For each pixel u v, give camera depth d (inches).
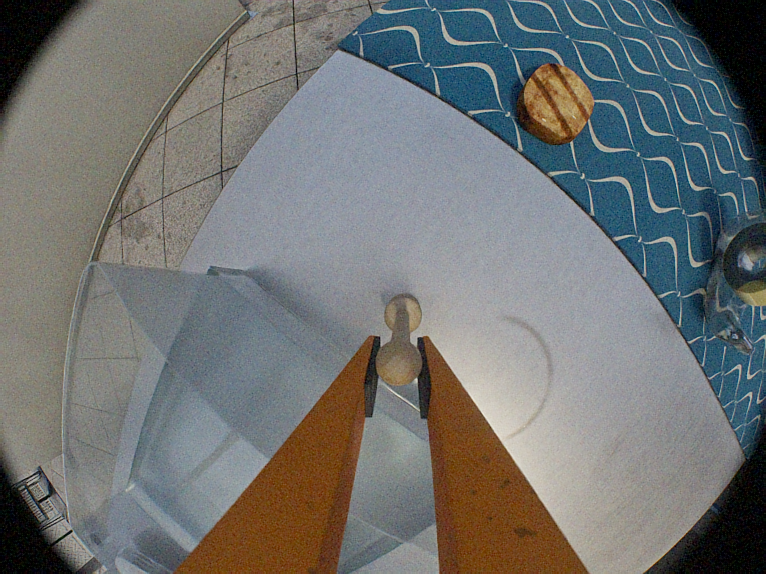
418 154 6.81
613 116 5.80
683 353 5.96
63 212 34.23
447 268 6.89
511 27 6.00
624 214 6.02
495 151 6.55
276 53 41.45
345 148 7.02
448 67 6.40
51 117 21.78
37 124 20.10
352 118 6.95
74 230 39.07
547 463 6.79
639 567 6.23
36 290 34.50
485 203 6.68
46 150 24.21
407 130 6.80
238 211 7.47
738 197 4.99
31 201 25.92
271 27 41.25
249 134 42.83
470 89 6.38
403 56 6.52
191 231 45.13
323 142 7.08
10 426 32.03
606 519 6.52
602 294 6.38
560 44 5.82
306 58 40.85
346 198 7.09
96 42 20.32
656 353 6.15
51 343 43.19
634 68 5.43
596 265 6.36
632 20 5.11
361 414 2.59
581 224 6.36
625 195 5.97
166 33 29.99
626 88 5.60
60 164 28.40
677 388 6.02
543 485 6.83
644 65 5.32
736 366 5.33
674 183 5.60
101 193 41.44
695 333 5.73
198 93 43.87
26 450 38.66
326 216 7.18
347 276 7.19
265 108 42.25
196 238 7.70
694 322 5.73
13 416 32.94
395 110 6.80
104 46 22.01
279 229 7.35
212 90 43.42
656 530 6.13
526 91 5.56
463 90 6.40
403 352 2.76
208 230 7.63
